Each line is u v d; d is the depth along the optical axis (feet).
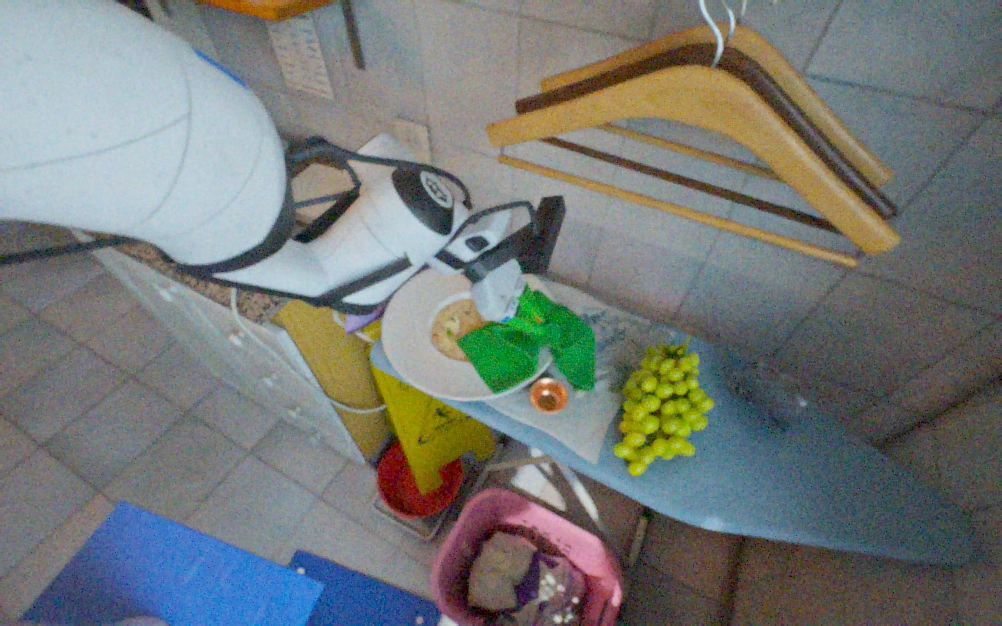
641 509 4.616
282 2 2.108
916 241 2.011
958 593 2.007
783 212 1.574
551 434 2.141
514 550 3.731
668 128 2.185
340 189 3.133
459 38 2.376
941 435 2.486
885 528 1.914
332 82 3.032
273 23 2.905
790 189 2.112
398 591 4.030
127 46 0.597
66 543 4.228
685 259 2.666
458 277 2.647
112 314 6.050
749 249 2.425
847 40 1.655
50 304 6.127
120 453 4.810
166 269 2.684
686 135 2.167
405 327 2.389
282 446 4.924
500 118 2.598
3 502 4.447
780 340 2.749
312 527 4.395
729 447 2.132
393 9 2.441
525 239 1.641
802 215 1.554
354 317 2.514
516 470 4.839
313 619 3.872
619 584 3.488
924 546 1.872
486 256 1.870
